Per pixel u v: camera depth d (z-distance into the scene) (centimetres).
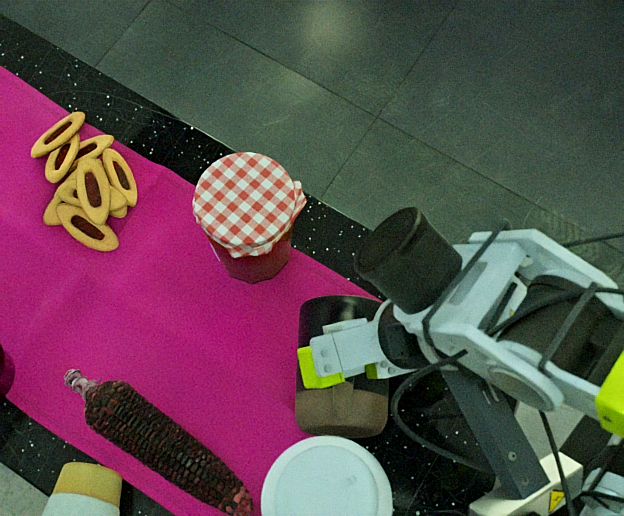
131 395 81.6
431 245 57.5
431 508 81.7
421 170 197.0
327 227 91.8
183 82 205.9
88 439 84.4
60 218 89.8
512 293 59.1
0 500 86.0
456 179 196.0
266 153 199.0
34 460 83.8
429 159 197.9
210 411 85.1
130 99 97.5
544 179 195.7
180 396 85.7
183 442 80.1
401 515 81.5
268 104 203.5
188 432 81.8
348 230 91.6
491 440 63.3
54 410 85.4
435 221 192.6
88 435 84.5
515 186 195.2
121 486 80.5
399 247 57.6
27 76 98.8
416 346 64.4
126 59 208.4
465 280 58.7
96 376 86.5
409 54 207.7
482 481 82.5
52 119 96.7
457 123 201.0
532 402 54.8
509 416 64.2
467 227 192.0
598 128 200.0
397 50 208.1
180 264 90.5
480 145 198.9
